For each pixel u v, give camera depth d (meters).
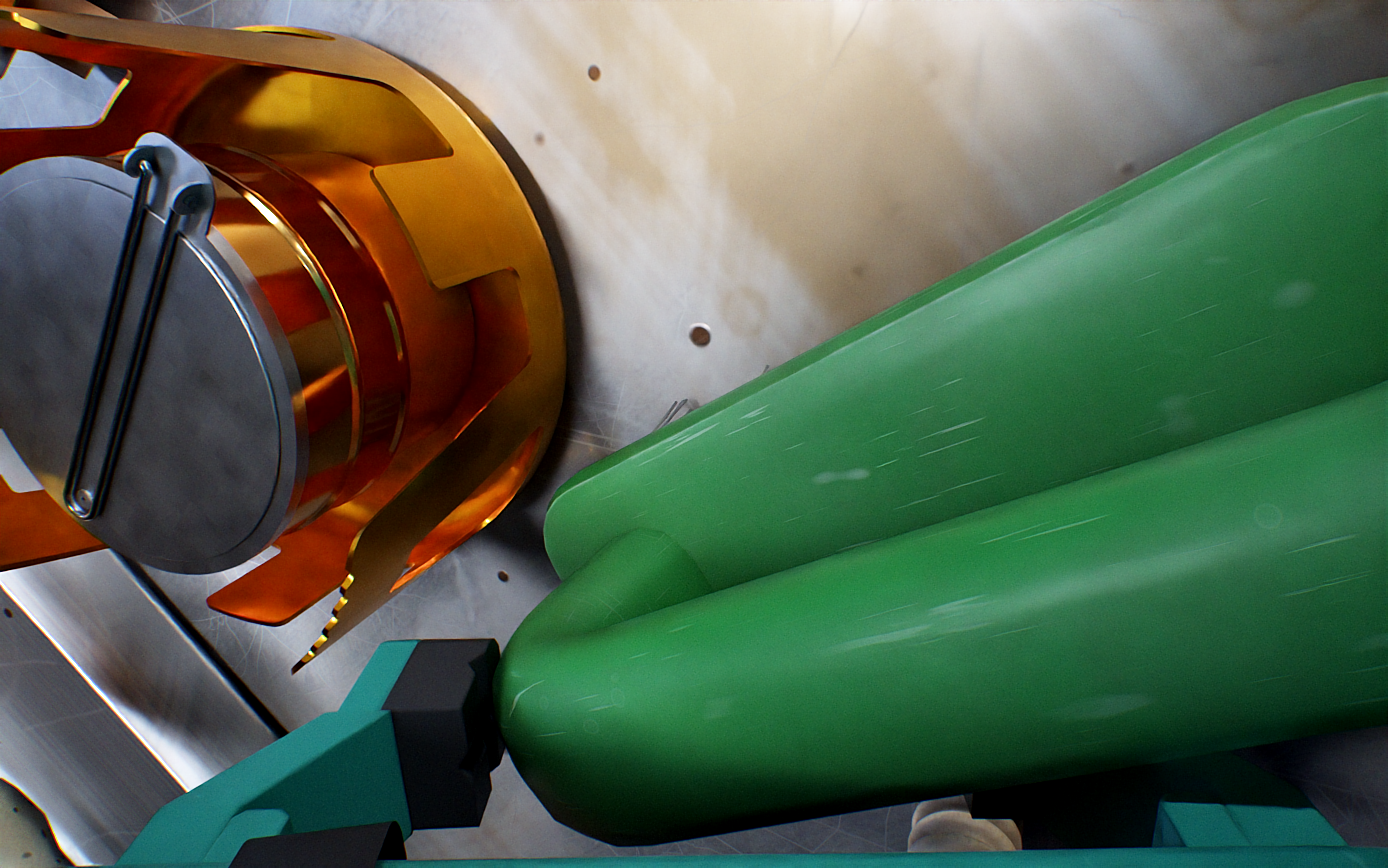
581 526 0.151
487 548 0.210
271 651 0.250
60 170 0.139
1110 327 0.112
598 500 0.148
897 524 0.131
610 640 0.104
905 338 0.121
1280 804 0.085
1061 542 0.078
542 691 0.105
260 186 0.149
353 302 0.152
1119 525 0.076
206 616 0.255
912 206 0.151
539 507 0.201
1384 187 0.098
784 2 0.147
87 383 0.152
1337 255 0.101
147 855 0.085
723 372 0.174
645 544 0.143
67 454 0.161
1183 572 0.072
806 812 0.096
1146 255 0.108
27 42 0.147
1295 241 0.102
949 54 0.142
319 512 0.164
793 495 0.135
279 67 0.140
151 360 0.145
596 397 0.186
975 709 0.082
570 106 0.166
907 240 0.153
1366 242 0.100
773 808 0.096
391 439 0.167
